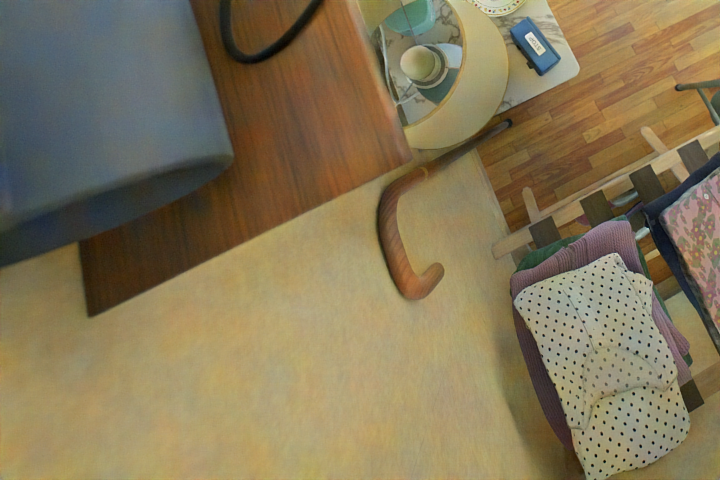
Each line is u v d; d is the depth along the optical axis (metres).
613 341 0.639
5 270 0.170
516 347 0.822
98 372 0.184
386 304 0.435
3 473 0.146
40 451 0.157
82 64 0.143
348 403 0.320
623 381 0.629
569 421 0.610
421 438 0.390
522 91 0.699
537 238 0.810
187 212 0.199
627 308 0.647
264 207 0.199
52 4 0.146
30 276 0.176
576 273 0.668
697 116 1.347
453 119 0.413
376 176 0.202
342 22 0.225
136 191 0.193
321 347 0.319
